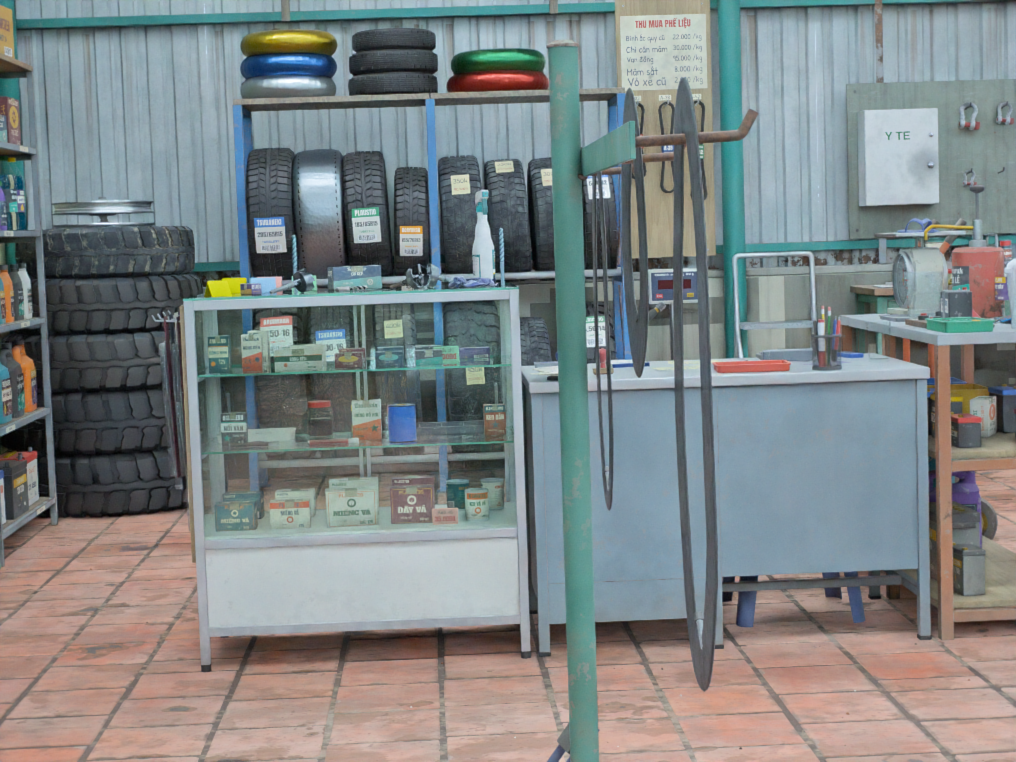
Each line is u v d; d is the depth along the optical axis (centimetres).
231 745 425.6
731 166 891.0
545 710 447.3
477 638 529.4
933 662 482.5
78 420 782.9
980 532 573.2
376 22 897.8
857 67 909.1
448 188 819.5
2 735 441.3
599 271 832.9
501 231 510.6
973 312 556.5
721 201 910.9
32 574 658.2
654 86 895.7
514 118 902.8
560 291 255.7
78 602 603.2
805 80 910.1
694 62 895.6
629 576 504.0
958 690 453.3
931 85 900.9
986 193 906.4
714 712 440.5
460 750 415.2
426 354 505.0
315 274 826.1
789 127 909.5
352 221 813.7
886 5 906.3
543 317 903.9
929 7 909.2
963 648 497.2
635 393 500.0
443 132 902.4
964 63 910.4
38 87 894.2
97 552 700.6
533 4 891.7
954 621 506.9
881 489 505.1
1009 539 662.3
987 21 909.2
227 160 900.6
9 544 726.9
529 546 558.9
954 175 904.9
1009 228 908.3
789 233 913.6
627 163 253.1
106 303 787.9
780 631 525.2
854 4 899.6
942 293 533.2
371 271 522.8
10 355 734.3
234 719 448.9
